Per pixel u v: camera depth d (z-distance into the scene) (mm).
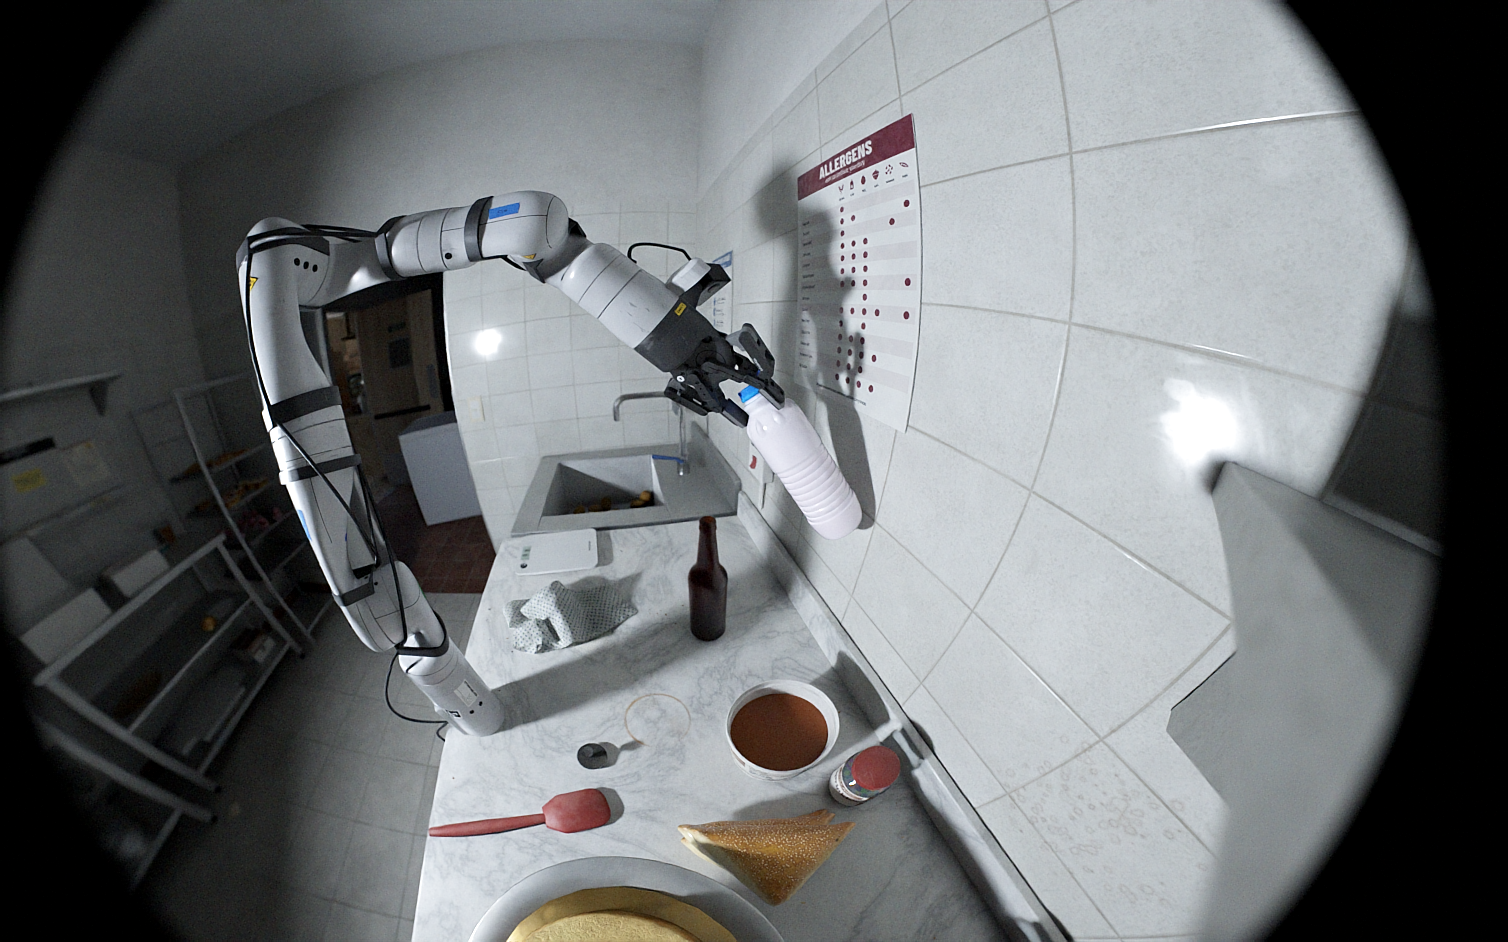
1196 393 69
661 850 228
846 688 477
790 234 557
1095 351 138
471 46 486
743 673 526
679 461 1222
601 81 785
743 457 981
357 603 205
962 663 274
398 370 2388
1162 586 89
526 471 1443
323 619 1069
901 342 356
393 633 230
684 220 1197
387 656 1059
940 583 325
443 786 234
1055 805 105
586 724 406
